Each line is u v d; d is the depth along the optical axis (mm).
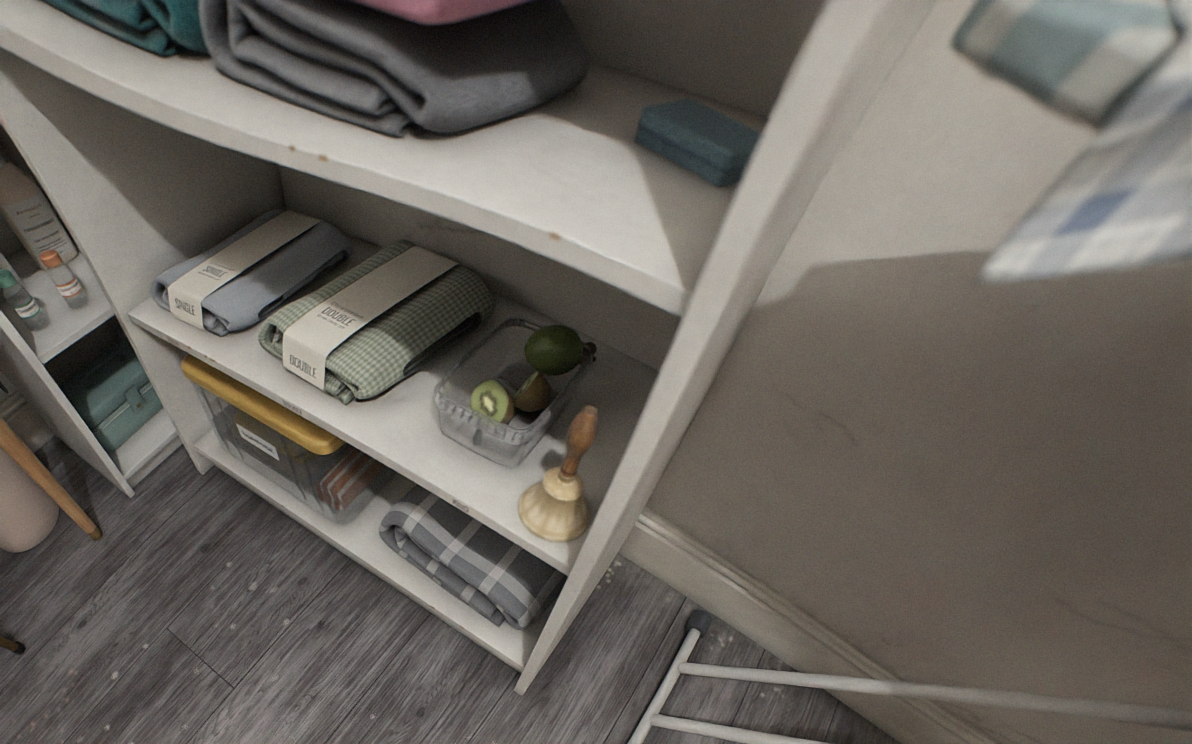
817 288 500
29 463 805
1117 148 174
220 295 681
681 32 413
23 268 854
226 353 699
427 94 314
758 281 400
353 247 826
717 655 990
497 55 342
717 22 397
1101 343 406
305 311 641
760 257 293
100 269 668
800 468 686
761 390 639
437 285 676
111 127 581
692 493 856
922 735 867
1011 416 472
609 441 652
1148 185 174
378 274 676
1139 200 176
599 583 1045
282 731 896
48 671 913
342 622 986
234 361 691
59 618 960
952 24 343
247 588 1007
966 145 371
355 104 341
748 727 931
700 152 336
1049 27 196
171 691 914
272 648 959
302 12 320
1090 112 187
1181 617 517
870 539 687
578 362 608
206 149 685
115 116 578
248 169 757
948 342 460
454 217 321
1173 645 540
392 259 693
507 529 589
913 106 372
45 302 809
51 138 544
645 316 664
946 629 700
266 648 958
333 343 617
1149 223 176
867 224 434
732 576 917
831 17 160
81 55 406
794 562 817
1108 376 417
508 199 309
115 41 425
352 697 928
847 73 172
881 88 374
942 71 356
